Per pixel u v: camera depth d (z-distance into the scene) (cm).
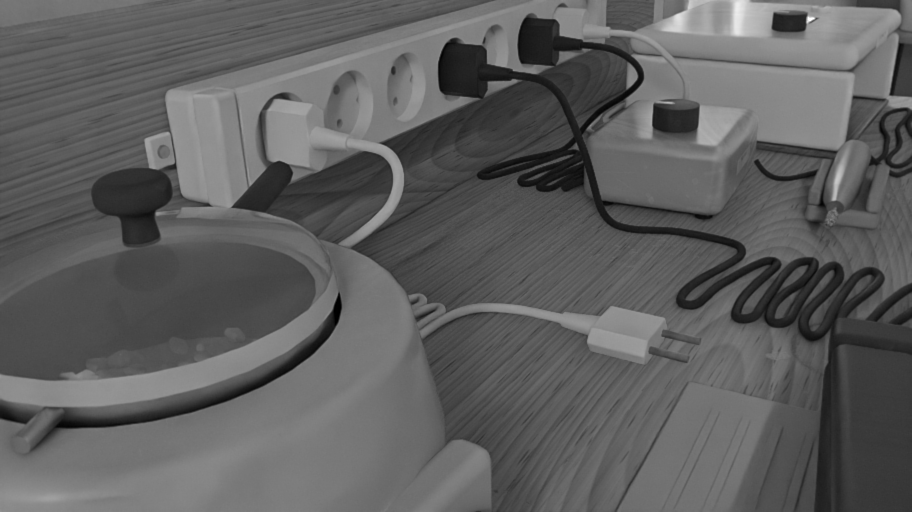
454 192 65.8
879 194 55.7
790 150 71.6
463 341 44.7
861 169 58.4
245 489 20.8
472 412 38.8
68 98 36.7
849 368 32.5
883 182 57.8
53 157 36.6
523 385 40.7
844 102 68.0
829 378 36.7
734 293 48.8
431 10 59.2
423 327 45.3
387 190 58.6
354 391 22.9
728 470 33.7
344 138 41.1
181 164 41.8
